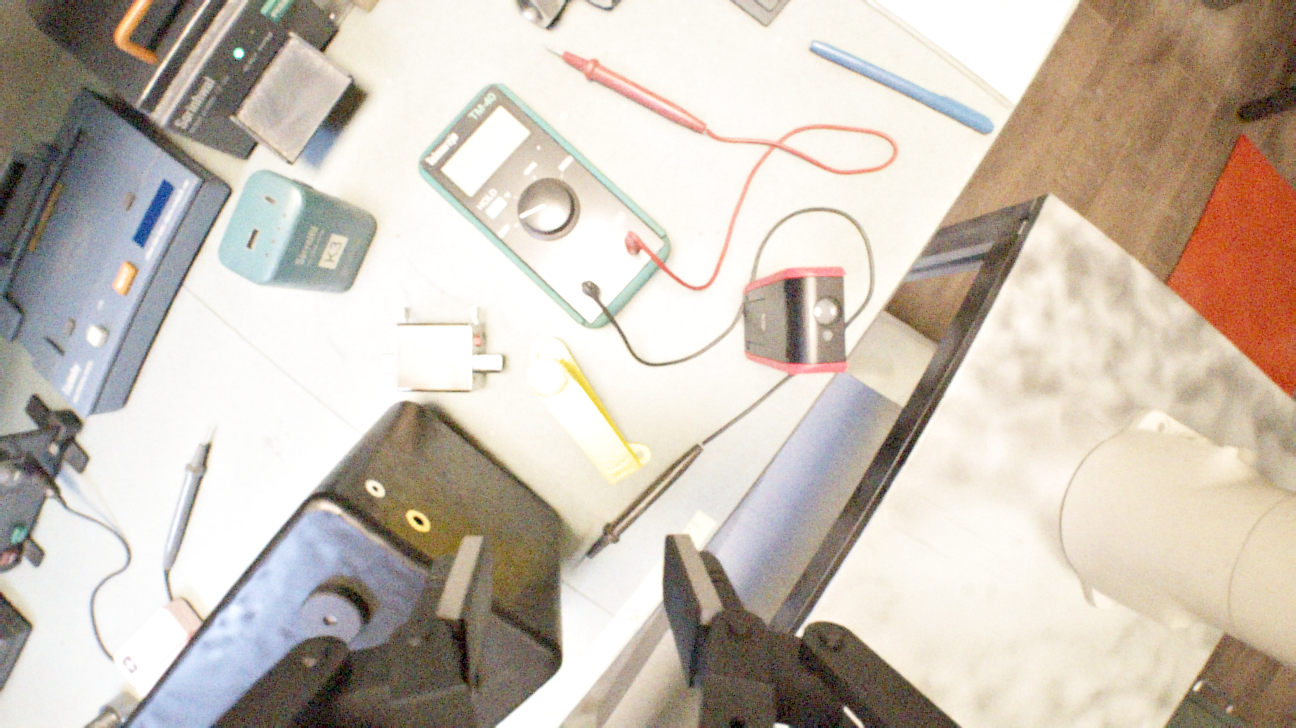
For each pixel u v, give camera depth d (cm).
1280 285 110.1
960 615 39.6
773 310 25.7
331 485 19.6
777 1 32.2
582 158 30.1
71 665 35.4
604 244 30.5
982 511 39.2
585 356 34.1
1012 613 39.6
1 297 30.5
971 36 32.2
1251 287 110.2
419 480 24.3
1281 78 108.2
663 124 33.4
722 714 7.4
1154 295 38.4
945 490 39.1
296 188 25.6
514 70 33.3
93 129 30.0
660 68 33.3
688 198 33.6
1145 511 32.4
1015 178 110.1
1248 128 108.9
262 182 25.5
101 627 35.2
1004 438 39.0
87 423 34.5
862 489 43.3
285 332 34.1
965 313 42.3
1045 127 109.6
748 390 34.1
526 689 22.0
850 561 39.4
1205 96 108.7
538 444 34.3
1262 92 108.5
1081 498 37.7
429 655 8.8
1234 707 115.9
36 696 35.6
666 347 34.0
